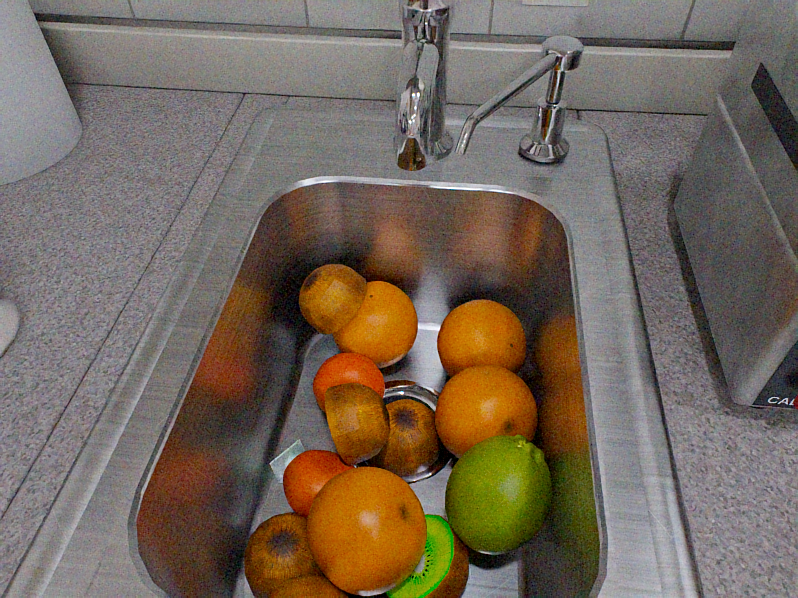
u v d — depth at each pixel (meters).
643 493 0.290
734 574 0.268
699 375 0.339
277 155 0.484
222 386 0.379
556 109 0.448
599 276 0.389
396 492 0.356
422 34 0.412
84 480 0.296
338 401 0.412
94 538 0.278
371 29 0.519
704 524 0.282
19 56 0.432
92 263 0.405
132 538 0.280
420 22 0.405
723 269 0.330
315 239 0.494
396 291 0.494
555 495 0.361
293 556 0.381
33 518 0.288
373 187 0.465
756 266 0.295
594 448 0.308
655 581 0.263
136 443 0.311
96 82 0.564
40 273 0.399
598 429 0.314
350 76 0.531
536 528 0.361
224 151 0.492
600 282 0.385
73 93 0.556
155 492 0.306
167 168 0.477
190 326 0.363
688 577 0.263
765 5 0.309
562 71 0.424
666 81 0.503
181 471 0.331
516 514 0.352
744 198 0.313
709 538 0.278
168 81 0.554
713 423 0.318
